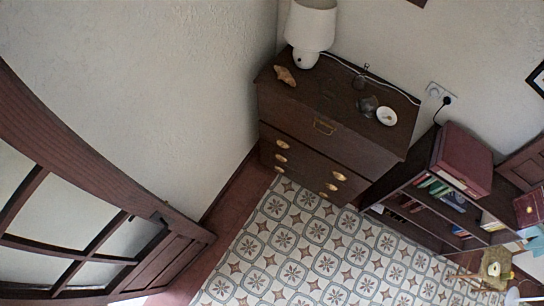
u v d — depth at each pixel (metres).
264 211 1.928
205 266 1.714
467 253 1.741
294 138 1.409
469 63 0.788
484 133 0.982
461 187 0.960
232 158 1.783
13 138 0.240
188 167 1.246
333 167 1.403
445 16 0.709
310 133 1.251
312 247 1.808
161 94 0.791
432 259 1.740
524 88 0.654
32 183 0.318
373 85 1.144
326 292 1.650
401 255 1.769
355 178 1.357
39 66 0.341
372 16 0.924
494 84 0.763
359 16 0.962
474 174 0.893
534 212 0.770
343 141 1.141
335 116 1.040
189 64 0.839
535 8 0.399
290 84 1.096
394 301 1.595
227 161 1.723
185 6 0.651
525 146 0.824
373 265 1.739
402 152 0.979
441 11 0.705
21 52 0.282
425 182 1.227
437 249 1.697
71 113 0.486
